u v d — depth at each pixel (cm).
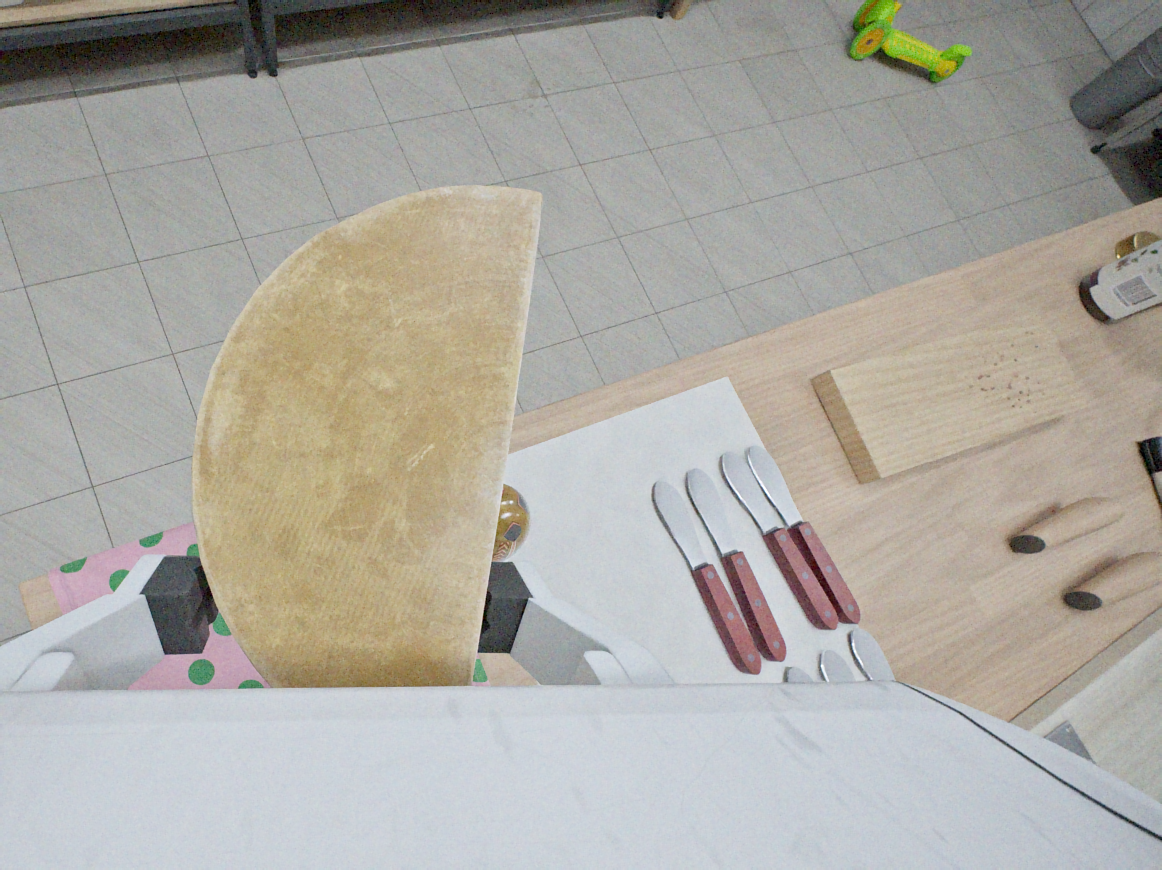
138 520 118.1
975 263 54.2
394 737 5.2
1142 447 52.2
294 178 142.6
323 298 9.1
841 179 177.8
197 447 8.8
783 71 183.8
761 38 185.4
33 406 119.3
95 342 124.6
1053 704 43.3
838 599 41.8
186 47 145.3
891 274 172.6
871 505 45.8
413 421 9.0
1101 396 53.3
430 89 156.5
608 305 151.3
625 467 42.5
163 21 126.7
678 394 44.7
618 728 5.5
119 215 132.1
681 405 44.6
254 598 8.7
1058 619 46.7
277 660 8.7
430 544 8.9
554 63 166.8
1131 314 54.2
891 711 6.0
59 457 118.0
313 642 8.8
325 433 8.9
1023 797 5.0
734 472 43.5
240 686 34.3
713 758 5.2
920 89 194.3
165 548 35.1
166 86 141.8
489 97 159.6
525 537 29.6
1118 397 53.7
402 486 8.9
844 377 45.7
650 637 39.9
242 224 137.2
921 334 50.9
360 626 8.8
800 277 165.8
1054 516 46.9
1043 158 198.1
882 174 181.6
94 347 124.3
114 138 136.1
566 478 41.4
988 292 53.6
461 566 9.0
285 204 140.5
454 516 9.0
